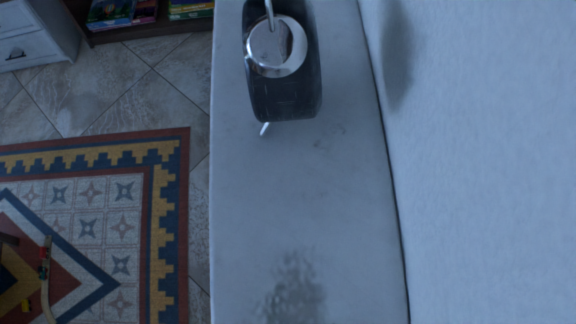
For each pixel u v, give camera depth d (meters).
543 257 0.122
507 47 0.137
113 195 1.751
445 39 0.197
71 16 1.799
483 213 0.171
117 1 1.944
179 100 1.931
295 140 0.343
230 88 0.363
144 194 1.751
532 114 0.126
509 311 0.144
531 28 0.119
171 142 1.843
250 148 0.341
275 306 0.294
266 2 0.213
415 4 0.235
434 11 0.207
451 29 0.188
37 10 1.618
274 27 0.228
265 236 0.314
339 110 0.353
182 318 1.554
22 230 1.688
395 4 0.277
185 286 1.602
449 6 0.186
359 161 0.335
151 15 1.970
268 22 0.224
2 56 1.838
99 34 2.000
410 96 0.268
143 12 1.982
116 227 1.696
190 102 1.926
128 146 1.839
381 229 0.314
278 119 0.291
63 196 1.751
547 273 0.119
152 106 1.923
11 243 1.601
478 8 0.156
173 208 1.726
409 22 0.252
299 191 0.327
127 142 1.847
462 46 0.178
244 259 0.307
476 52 0.165
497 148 0.155
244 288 0.299
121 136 1.860
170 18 1.993
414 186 0.274
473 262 0.182
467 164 0.186
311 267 0.304
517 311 0.138
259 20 0.234
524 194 0.135
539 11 0.112
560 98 0.108
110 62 2.034
